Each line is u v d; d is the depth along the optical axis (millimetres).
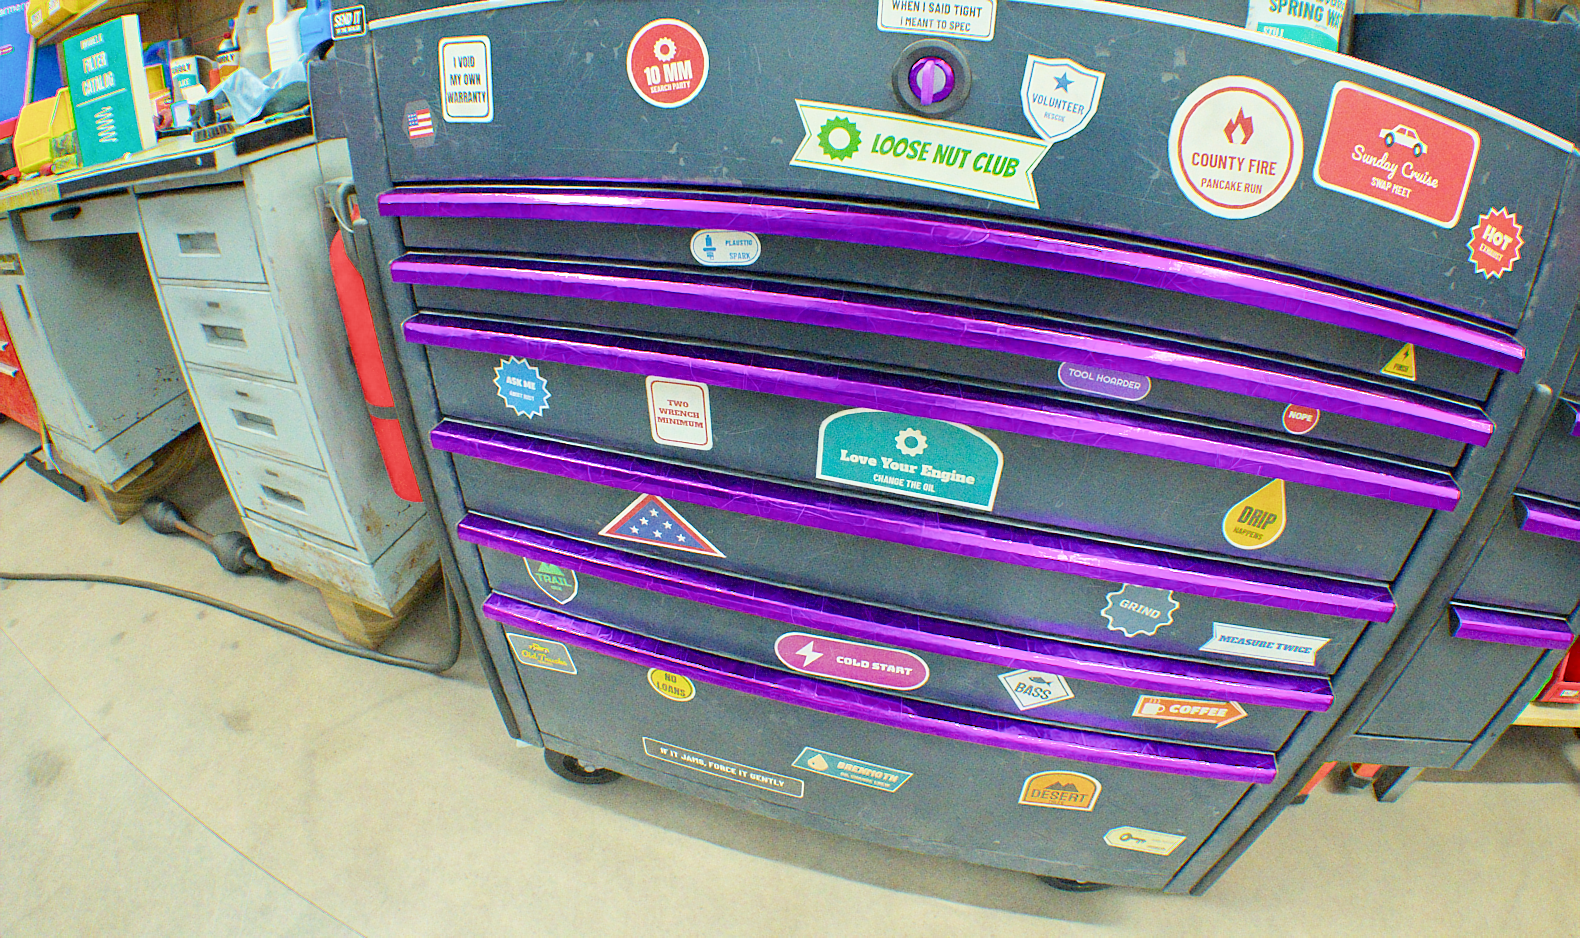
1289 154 322
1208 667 514
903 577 558
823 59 375
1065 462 466
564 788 1015
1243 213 348
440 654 1228
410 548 1098
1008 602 542
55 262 1070
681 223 429
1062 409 433
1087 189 372
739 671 657
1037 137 365
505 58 422
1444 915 704
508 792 999
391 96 457
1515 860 736
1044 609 536
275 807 908
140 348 1349
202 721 1019
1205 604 490
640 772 853
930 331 421
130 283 1286
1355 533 422
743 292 446
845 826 789
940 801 709
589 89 420
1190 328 394
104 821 796
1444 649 461
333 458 907
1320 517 426
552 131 442
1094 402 441
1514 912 656
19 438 1817
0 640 1055
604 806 993
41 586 1227
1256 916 792
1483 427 333
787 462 531
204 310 834
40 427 1529
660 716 764
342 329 885
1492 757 930
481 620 767
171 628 1195
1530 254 288
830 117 392
